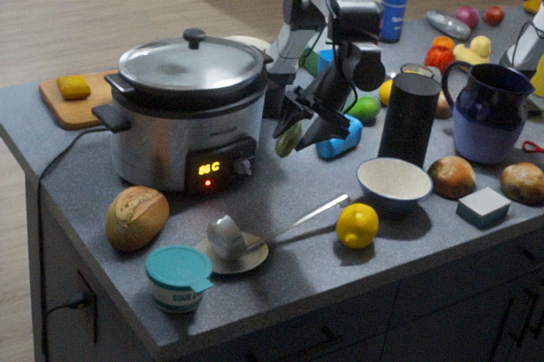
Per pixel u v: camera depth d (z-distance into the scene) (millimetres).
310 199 1755
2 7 4667
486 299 1906
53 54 4250
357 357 1734
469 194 1820
